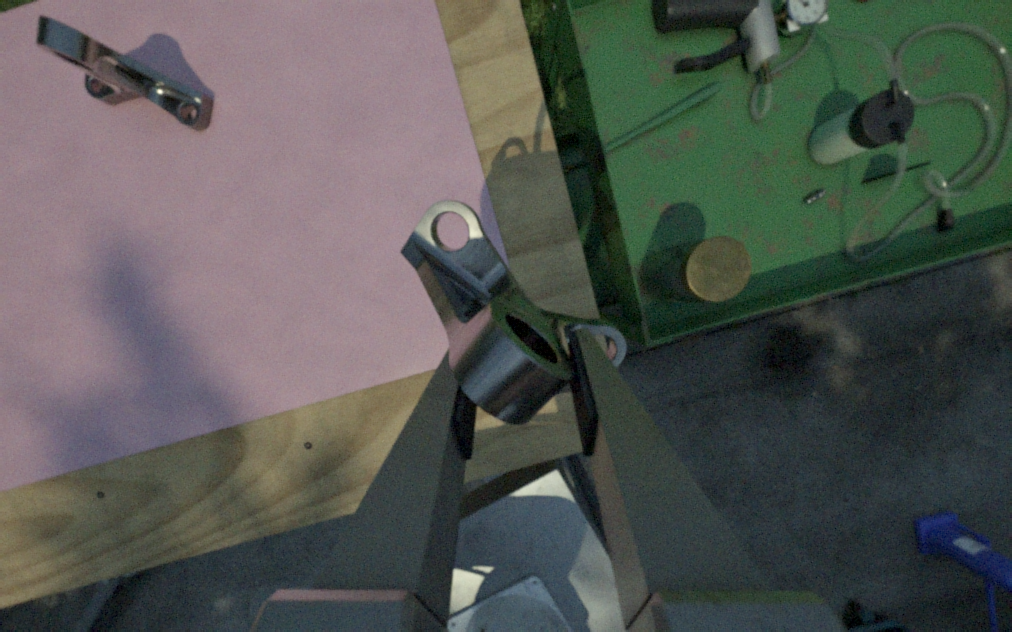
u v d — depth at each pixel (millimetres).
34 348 293
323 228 279
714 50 437
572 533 378
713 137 450
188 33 262
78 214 279
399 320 288
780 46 436
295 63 264
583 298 286
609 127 449
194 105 259
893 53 436
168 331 290
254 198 277
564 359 85
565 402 297
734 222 463
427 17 260
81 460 305
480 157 273
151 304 288
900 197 458
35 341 292
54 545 316
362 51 263
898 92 364
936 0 429
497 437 301
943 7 430
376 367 293
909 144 449
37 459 305
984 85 440
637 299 408
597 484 77
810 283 470
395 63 264
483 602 384
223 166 274
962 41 434
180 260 283
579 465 843
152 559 317
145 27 262
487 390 72
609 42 436
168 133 271
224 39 262
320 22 261
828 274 470
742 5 400
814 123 447
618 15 432
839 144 412
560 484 371
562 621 384
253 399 297
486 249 116
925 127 447
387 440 302
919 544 1149
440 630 54
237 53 264
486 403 73
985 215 460
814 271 470
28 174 275
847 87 441
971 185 455
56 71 266
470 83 266
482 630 352
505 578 385
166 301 287
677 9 400
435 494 59
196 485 308
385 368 293
